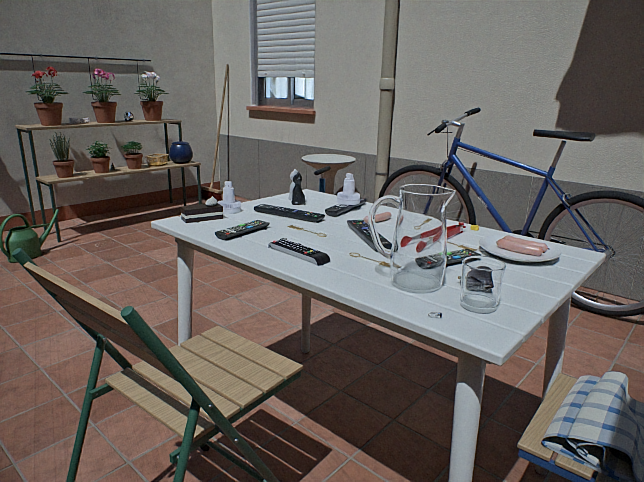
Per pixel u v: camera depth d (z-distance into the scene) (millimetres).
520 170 2984
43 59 3638
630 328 2391
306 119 4094
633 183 2593
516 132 2950
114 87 4081
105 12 3892
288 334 2270
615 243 2709
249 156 4694
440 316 888
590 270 1152
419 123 3383
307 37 3966
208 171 4988
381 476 1458
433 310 922
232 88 4654
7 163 3614
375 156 3689
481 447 1581
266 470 1097
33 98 3646
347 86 3731
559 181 2838
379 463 1507
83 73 3872
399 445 1584
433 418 1715
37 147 3743
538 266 1161
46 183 3342
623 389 1048
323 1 3707
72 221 3991
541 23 2724
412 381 1930
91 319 948
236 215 1548
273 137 4416
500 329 855
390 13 3230
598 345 2227
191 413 919
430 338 859
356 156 3812
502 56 2907
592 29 2564
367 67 3570
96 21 3857
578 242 2841
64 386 1848
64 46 3725
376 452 1552
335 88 3813
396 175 3057
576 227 2830
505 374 1989
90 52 3876
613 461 908
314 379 1929
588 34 2581
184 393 1098
